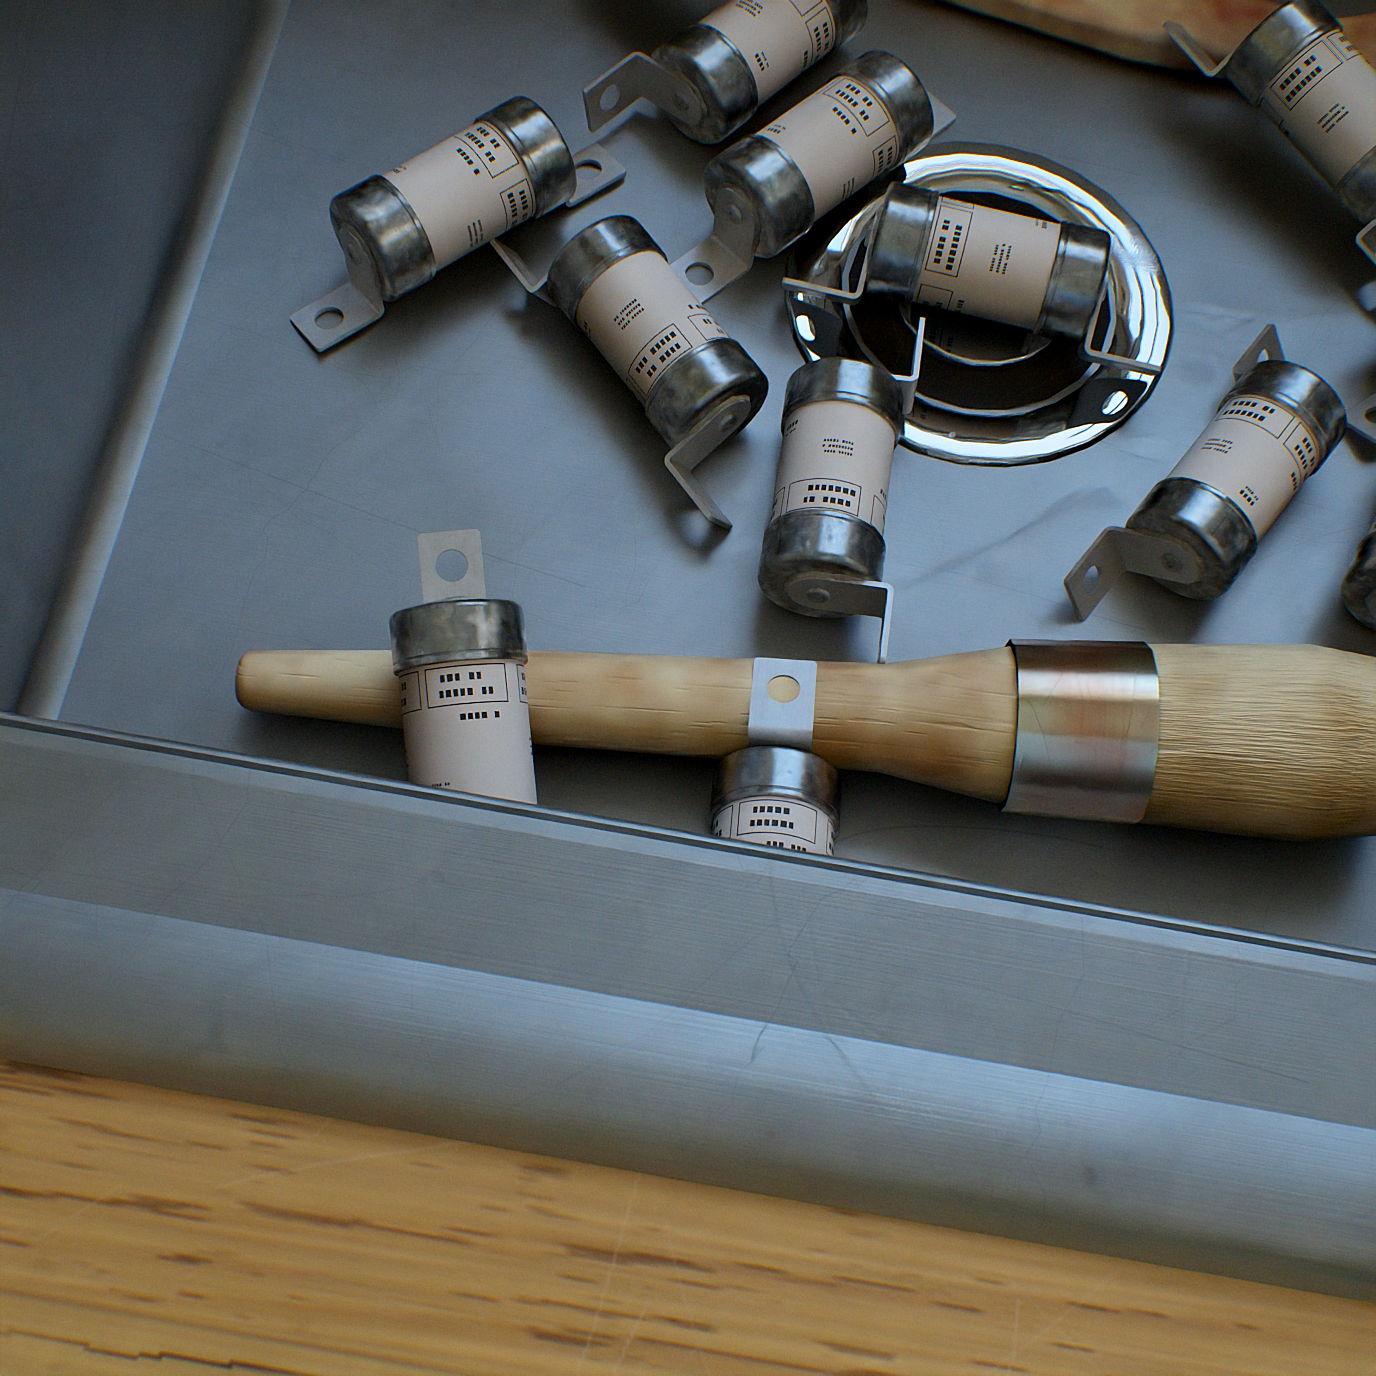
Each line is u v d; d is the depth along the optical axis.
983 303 0.459
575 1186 0.220
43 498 0.415
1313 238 0.494
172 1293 0.213
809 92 0.505
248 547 0.442
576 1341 0.213
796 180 0.460
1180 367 0.476
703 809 0.422
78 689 0.426
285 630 0.434
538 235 0.482
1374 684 0.401
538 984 0.227
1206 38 0.504
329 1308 0.213
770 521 0.436
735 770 0.402
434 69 0.501
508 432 0.458
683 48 0.475
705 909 0.232
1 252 0.380
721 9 0.485
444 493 0.451
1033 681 0.400
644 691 0.407
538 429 0.459
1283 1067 0.228
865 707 0.405
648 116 0.498
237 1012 0.222
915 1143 0.220
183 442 0.452
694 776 0.425
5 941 0.224
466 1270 0.216
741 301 0.477
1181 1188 0.220
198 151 0.476
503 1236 0.217
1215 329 0.481
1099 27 0.506
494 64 0.503
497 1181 0.220
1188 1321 0.218
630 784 0.424
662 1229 0.219
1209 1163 0.221
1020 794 0.404
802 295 0.477
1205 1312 0.218
